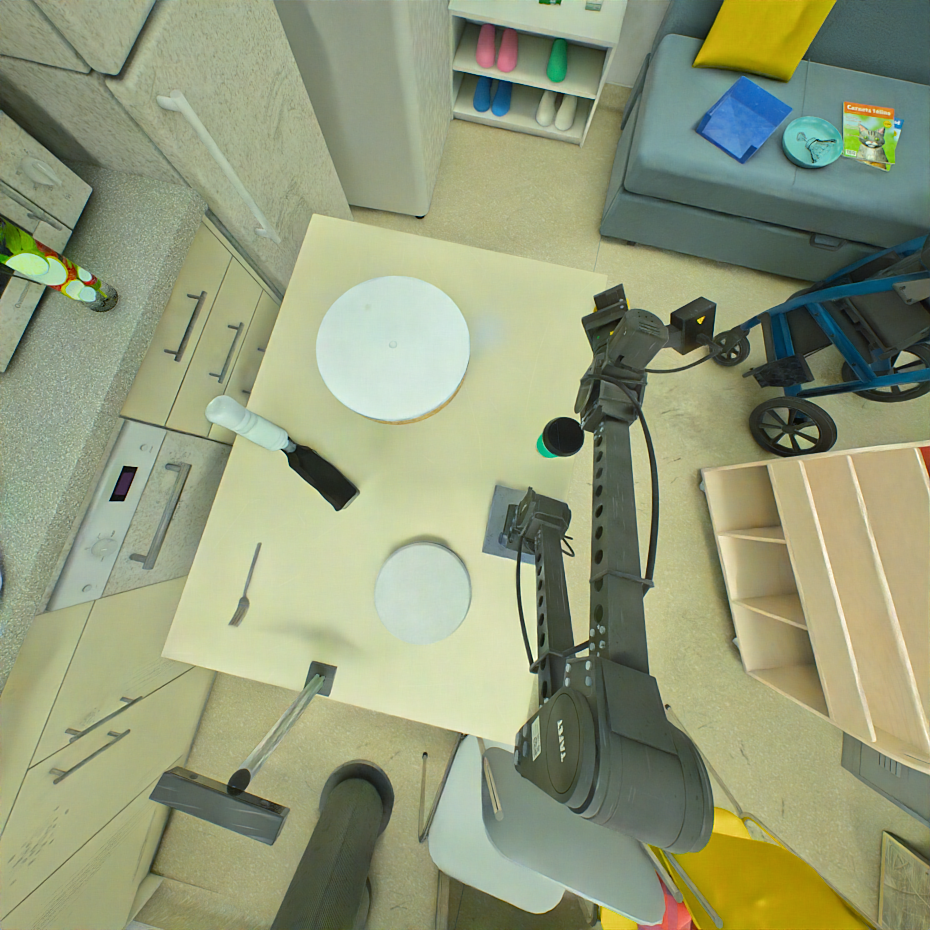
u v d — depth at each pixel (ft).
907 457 3.004
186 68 2.129
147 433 2.558
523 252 5.659
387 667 2.316
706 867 2.453
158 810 3.844
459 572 2.246
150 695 3.299
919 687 3.087
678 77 4.458
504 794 2.414
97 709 2.771
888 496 3.165
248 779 1.437
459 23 5.166
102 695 2.785
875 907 4.268
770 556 4.577
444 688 2.299
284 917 2.900
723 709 4.607
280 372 2.638
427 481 2.515
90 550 2.359
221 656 2.320
